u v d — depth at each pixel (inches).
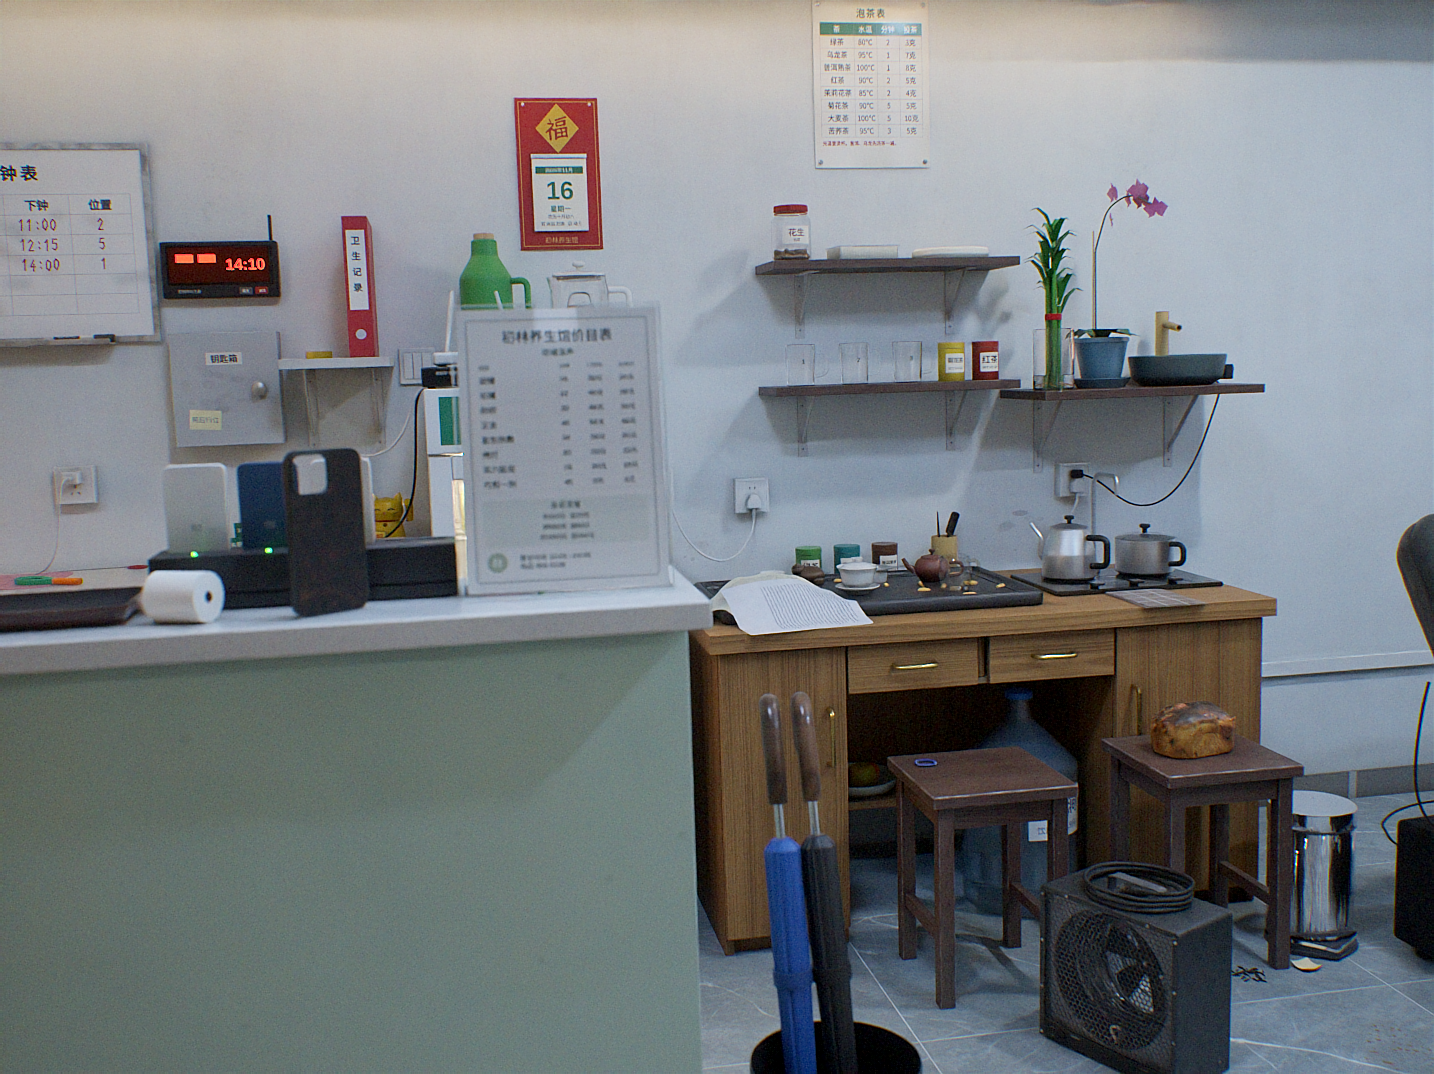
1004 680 121.65
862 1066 68.04
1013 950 120.12
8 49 124.27
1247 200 147.38
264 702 55.69
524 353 58.28
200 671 55.11
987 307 143.49
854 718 142.94
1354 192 149.51
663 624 55.56
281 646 52.95
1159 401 148.11
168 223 128.30
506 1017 58.97
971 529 145.88
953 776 112.12
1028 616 120.59
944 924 108.84
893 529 144.32
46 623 53.41
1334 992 110.53
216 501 57.95
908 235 141.12
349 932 57.35
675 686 58.70
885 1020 108.18
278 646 52.93
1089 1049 101.16
